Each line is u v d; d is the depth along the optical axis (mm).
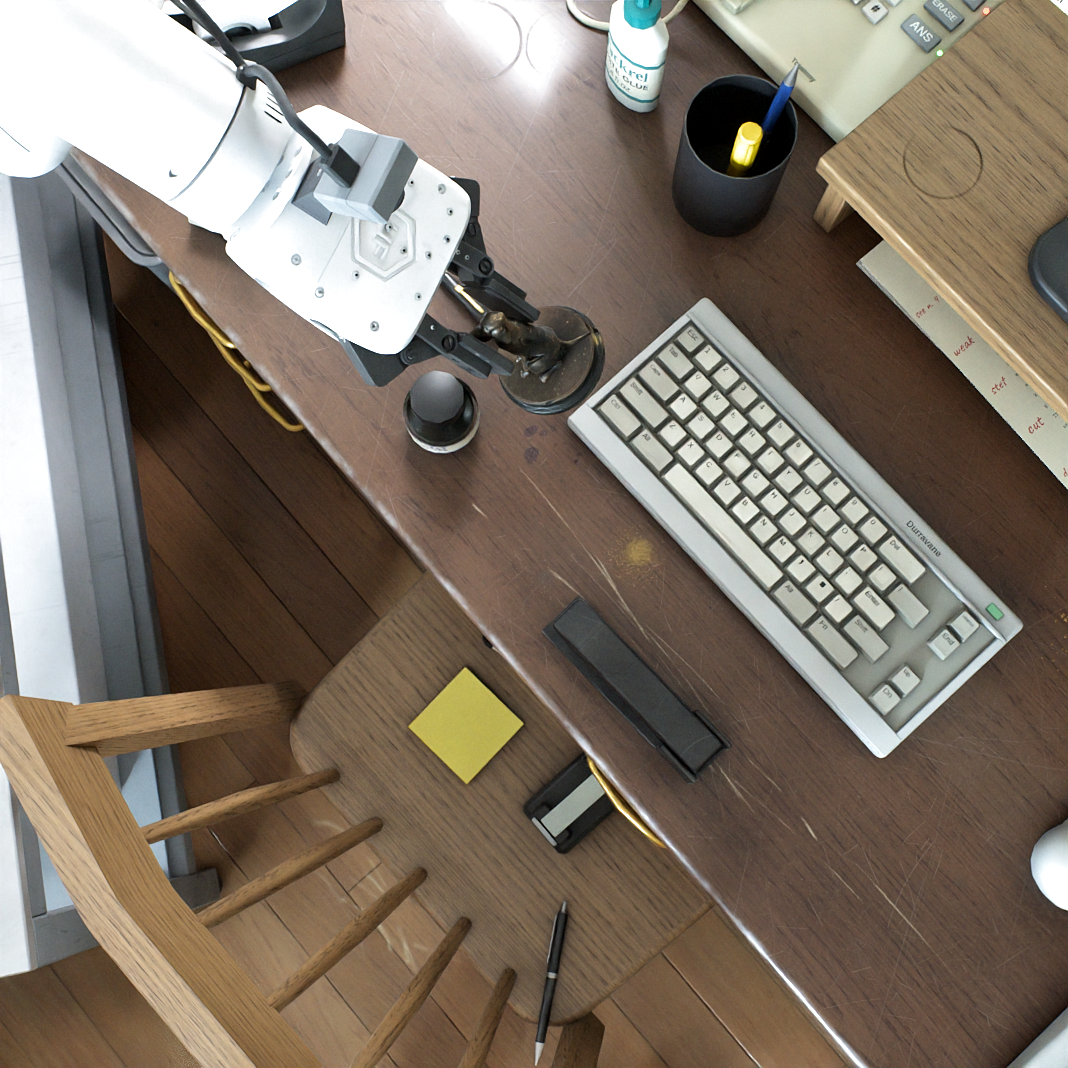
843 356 956
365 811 1167
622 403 925
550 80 998
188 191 606
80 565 1478
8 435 1442
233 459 1697
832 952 873
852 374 953
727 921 1589
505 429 943
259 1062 708
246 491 1688
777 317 962
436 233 676
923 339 959
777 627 898
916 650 895
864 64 967
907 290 955
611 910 1152
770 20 976
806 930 876
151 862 797
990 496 936
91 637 1466
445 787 1171
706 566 907
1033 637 917
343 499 1688
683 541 910
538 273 967
